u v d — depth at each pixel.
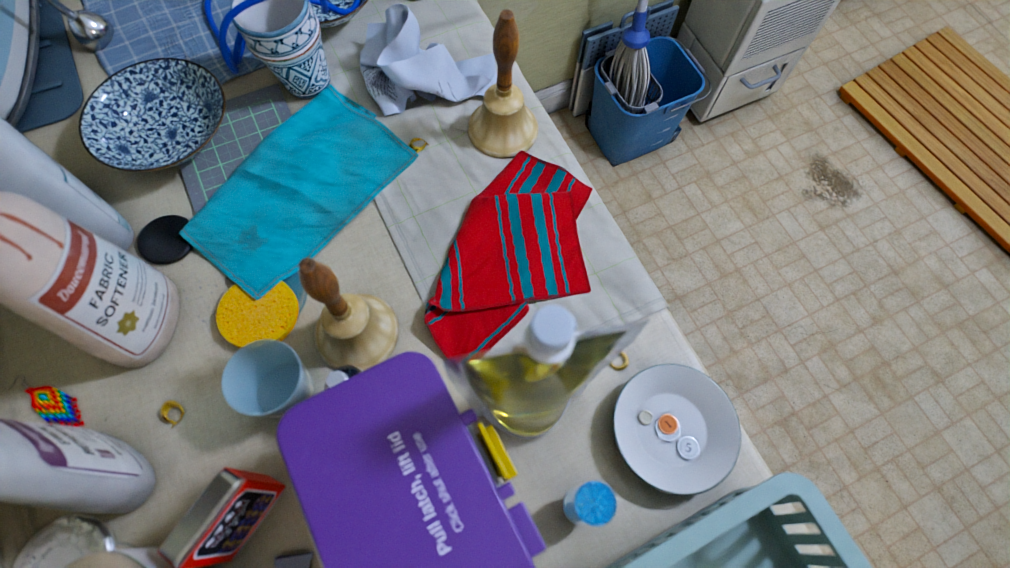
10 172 0.446
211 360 0.546
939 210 1.721
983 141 1.778
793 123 1.827
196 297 0.570
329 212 0.607
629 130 1.571
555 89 1.719
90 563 0.385
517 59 1.539
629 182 1.723
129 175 0.619
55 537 0.479
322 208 0.607
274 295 0.562
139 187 0.614
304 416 0.406
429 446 0.401
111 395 0.531
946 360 1.544
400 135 0.644
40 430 0.422
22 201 0.396
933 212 1.718
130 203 0.607
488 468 0.411
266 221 0.596
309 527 0.380
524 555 0.377
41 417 0.522
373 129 0.636
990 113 1.817
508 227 0.601
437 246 0.598
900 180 1.757
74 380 0.535
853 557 0.408
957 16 2.024
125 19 0.699
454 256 0.583
